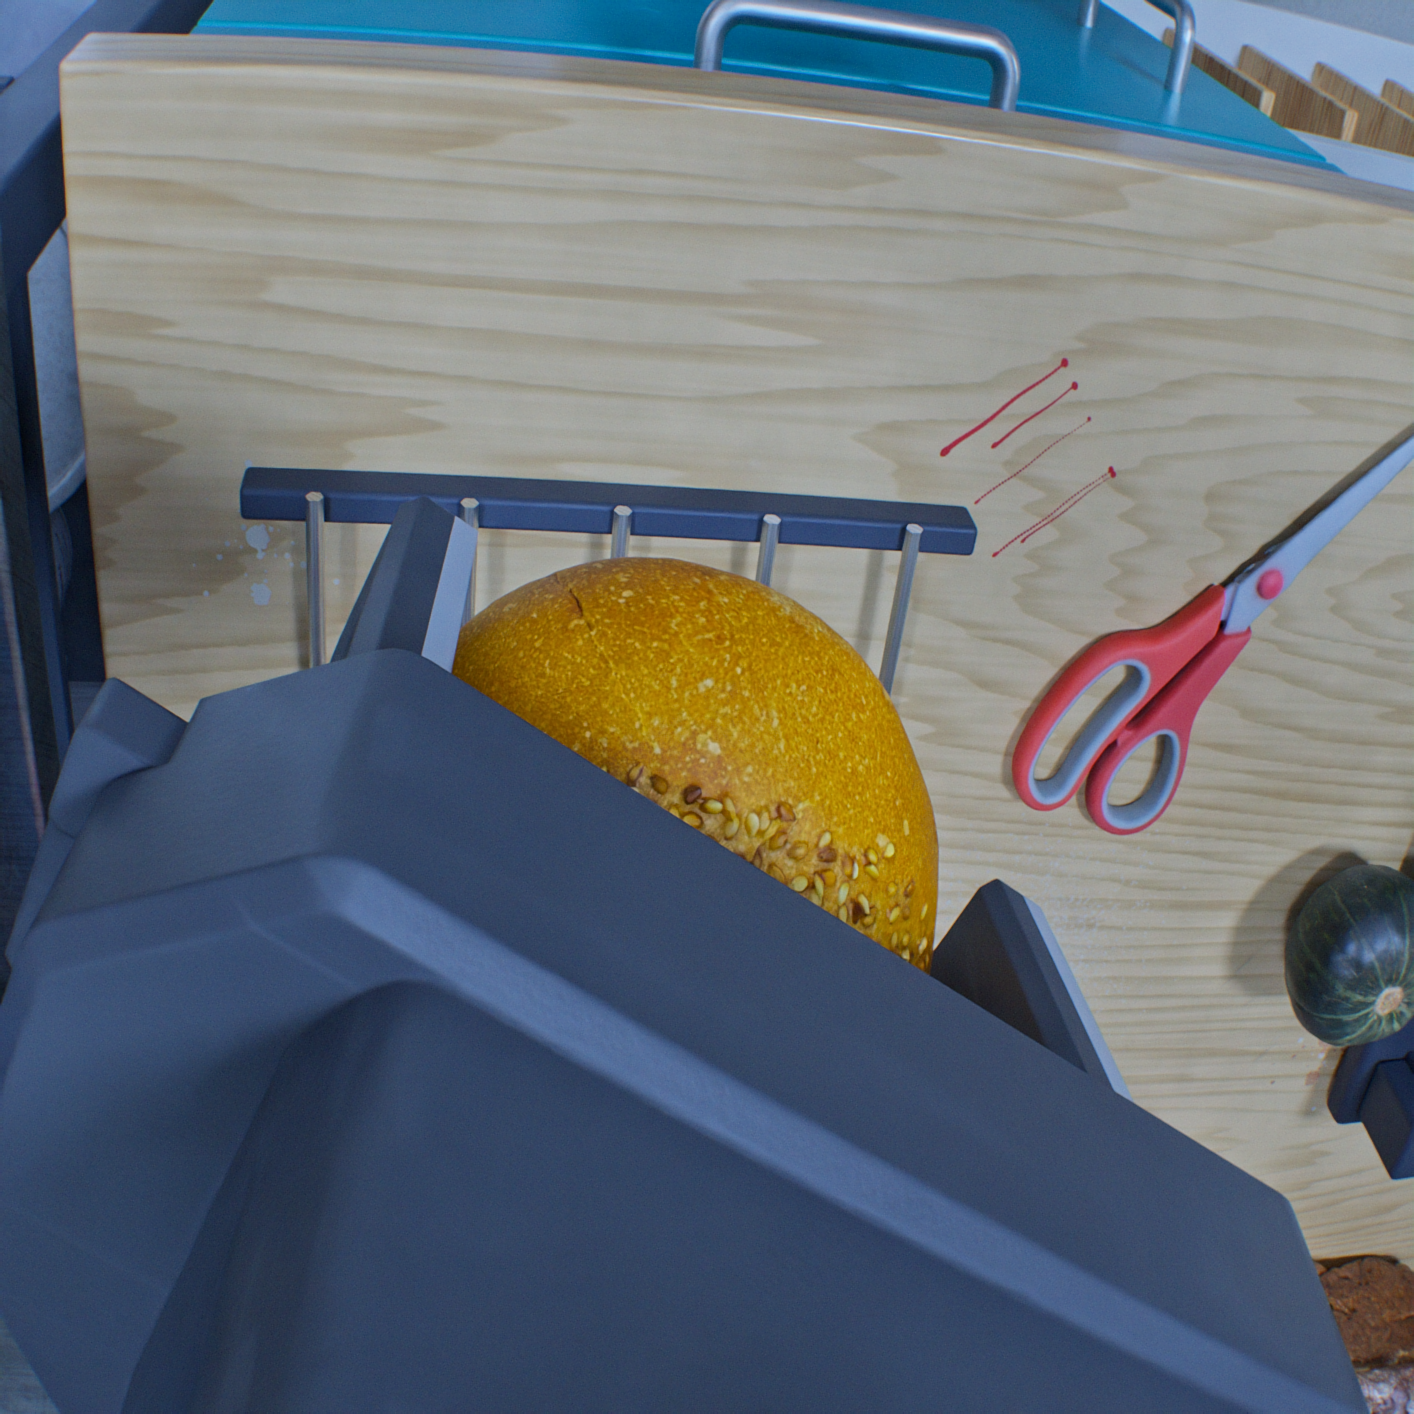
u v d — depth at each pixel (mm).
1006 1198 95
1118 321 469
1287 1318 107
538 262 434
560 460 468
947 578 510
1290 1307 109
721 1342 74
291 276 424
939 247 448
